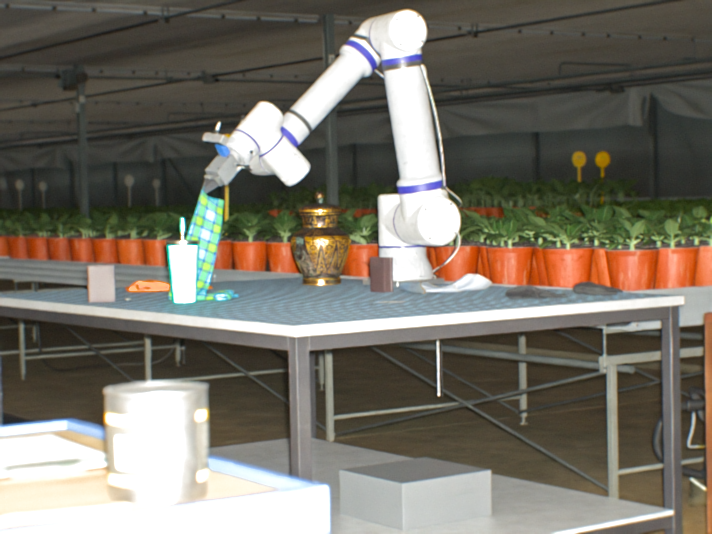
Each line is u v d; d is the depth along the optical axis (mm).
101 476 1869
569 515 4368
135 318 4300
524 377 7698
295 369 3673
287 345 3697
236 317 3953
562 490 4738
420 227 5008
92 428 2192
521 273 5914
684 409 5632
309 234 5305
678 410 4410
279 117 4833
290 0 13251
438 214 5032
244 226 7716
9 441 2132
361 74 5117
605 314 4239
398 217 5128
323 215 5319
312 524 1696
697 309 5430
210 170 4744
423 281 5205
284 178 4869
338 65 5087
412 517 4234
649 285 5369
